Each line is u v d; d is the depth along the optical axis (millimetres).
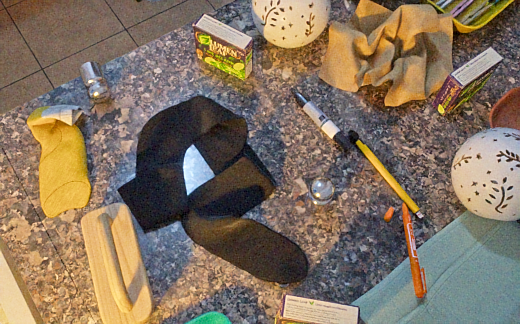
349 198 716
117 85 783
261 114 770
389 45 794
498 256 685
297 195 715
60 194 695
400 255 683
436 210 713
